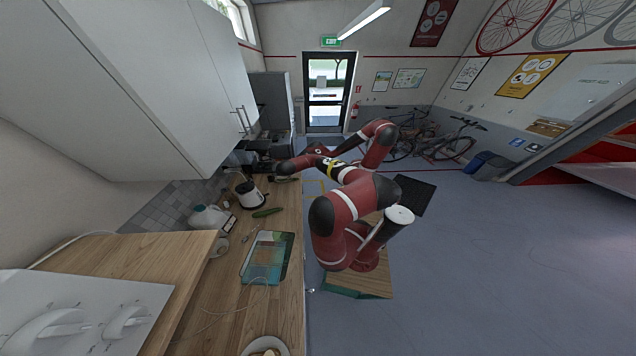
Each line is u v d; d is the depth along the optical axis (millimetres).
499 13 2386
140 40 329
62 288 171
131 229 573
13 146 351
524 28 2132
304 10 2404
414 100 3617
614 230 1796
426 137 3927
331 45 2732
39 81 290
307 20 2491
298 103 3530
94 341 194
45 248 386
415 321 1159
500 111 2439
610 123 1658
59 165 416
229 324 587
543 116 2007
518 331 1114
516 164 2287
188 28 475
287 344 545
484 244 1657
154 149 426
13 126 353
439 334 1102
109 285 211
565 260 1520
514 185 2451
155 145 416
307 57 3011
